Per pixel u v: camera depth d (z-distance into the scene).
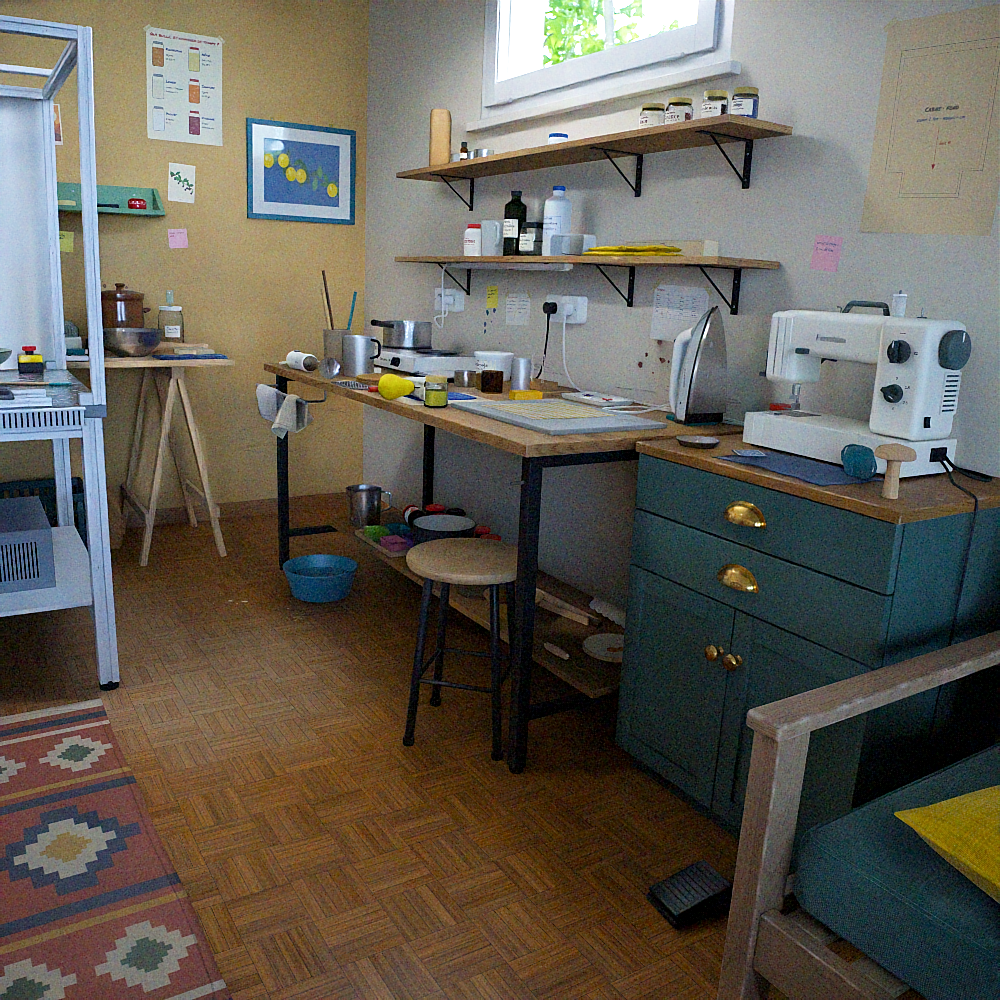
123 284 3.411
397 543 3.005
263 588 3.114
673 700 1.859
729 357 2.241
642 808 1.889
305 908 1.537
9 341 2.784
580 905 1.578
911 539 1.393
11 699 2.221
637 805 1.900
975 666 1.312
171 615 2.829
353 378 2.789
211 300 3.740
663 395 2.460
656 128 2.079
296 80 3.715
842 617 1.469
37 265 2.766
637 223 2.484
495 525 3.287
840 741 1.493
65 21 3.219
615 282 2.588
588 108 2.616
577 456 1.895
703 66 2.171
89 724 2.108
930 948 0.989
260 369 3.918
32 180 2.705
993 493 1.514
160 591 3.035
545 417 2.050
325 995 1.346
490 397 2.470
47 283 2.803
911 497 1.452
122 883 1.559
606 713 2.312
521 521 1.878
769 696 1.631
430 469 3.549
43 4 3.168
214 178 3.634
